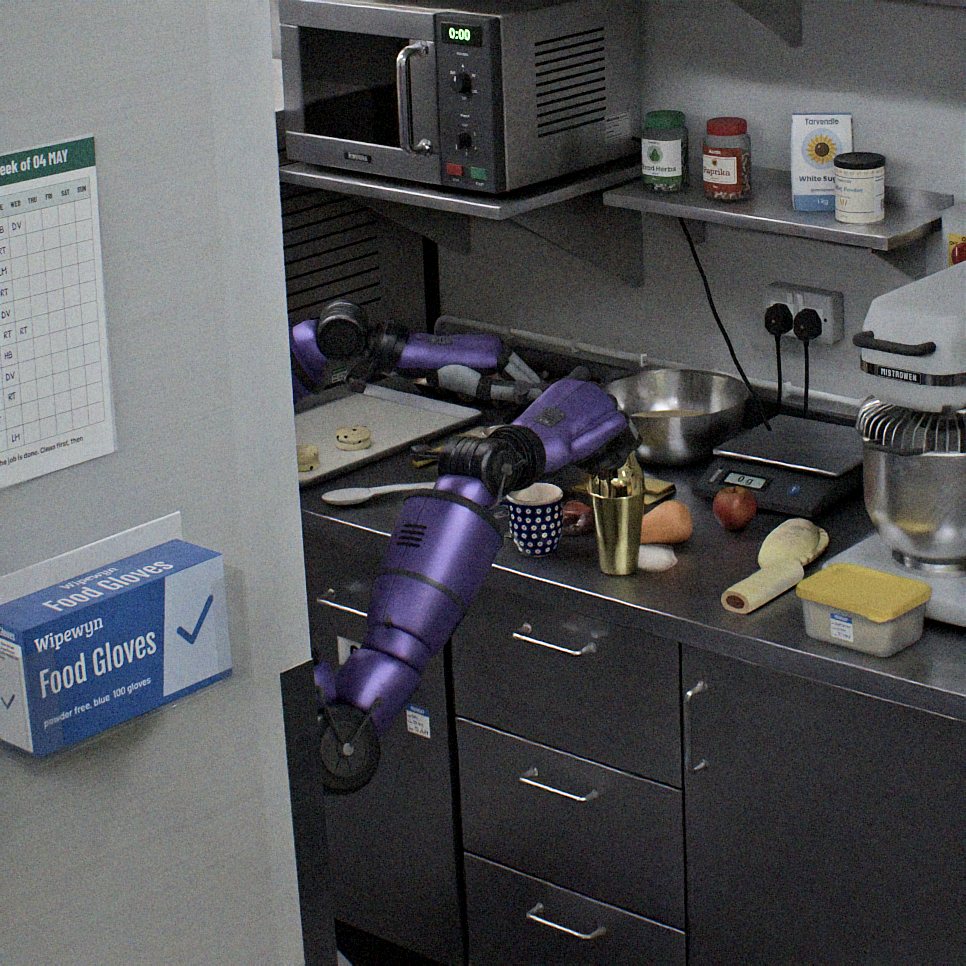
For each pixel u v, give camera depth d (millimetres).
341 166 4448
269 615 2518
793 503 4049
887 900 3533
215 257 2411
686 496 4168
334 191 4712
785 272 4419
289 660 2547
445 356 4150
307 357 4147
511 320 4851
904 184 4230
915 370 3548
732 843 3700
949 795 3430
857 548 3782
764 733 3621
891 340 3564
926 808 3460
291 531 2530
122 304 2326
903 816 3488
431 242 4944
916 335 3540
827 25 4269
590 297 4714
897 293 3625
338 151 4446
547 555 3925
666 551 3929
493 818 4016
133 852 2402
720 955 3758
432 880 4140
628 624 3735
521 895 4010
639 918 3852
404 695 3259
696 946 3786
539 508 3887
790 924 3658
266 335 2475
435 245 4938
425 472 4315
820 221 4140
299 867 2586
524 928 4021
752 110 4400
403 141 4258
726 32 4405
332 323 4134
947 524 3590
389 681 3243
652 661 3732
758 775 3643
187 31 2352
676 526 3927
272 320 2479
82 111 2264
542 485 3963
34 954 2312
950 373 3533
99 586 2270
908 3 4159
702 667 3672
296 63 4473
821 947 3628
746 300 4485
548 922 3927
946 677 3430
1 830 2269
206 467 2430
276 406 2496
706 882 3748
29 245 2228
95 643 2236
